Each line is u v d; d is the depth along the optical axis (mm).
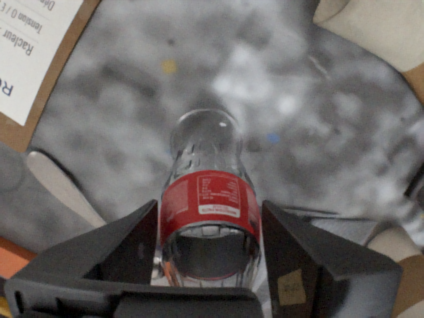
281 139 230
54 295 58
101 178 248
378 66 197
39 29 176
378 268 64
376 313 64
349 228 285
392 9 140
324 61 196
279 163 243
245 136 228
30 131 218
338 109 216
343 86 206
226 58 196
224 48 192
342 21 152
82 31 180
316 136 229
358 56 193
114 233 93
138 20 181
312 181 254
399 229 289
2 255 290
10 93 200
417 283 223
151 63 197
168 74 201
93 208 267
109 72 199
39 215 273
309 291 75
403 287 231
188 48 192
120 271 86
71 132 224
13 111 208
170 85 206
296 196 262
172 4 176
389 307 63
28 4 165
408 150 238
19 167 241
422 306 204
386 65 196
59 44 183
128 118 219
